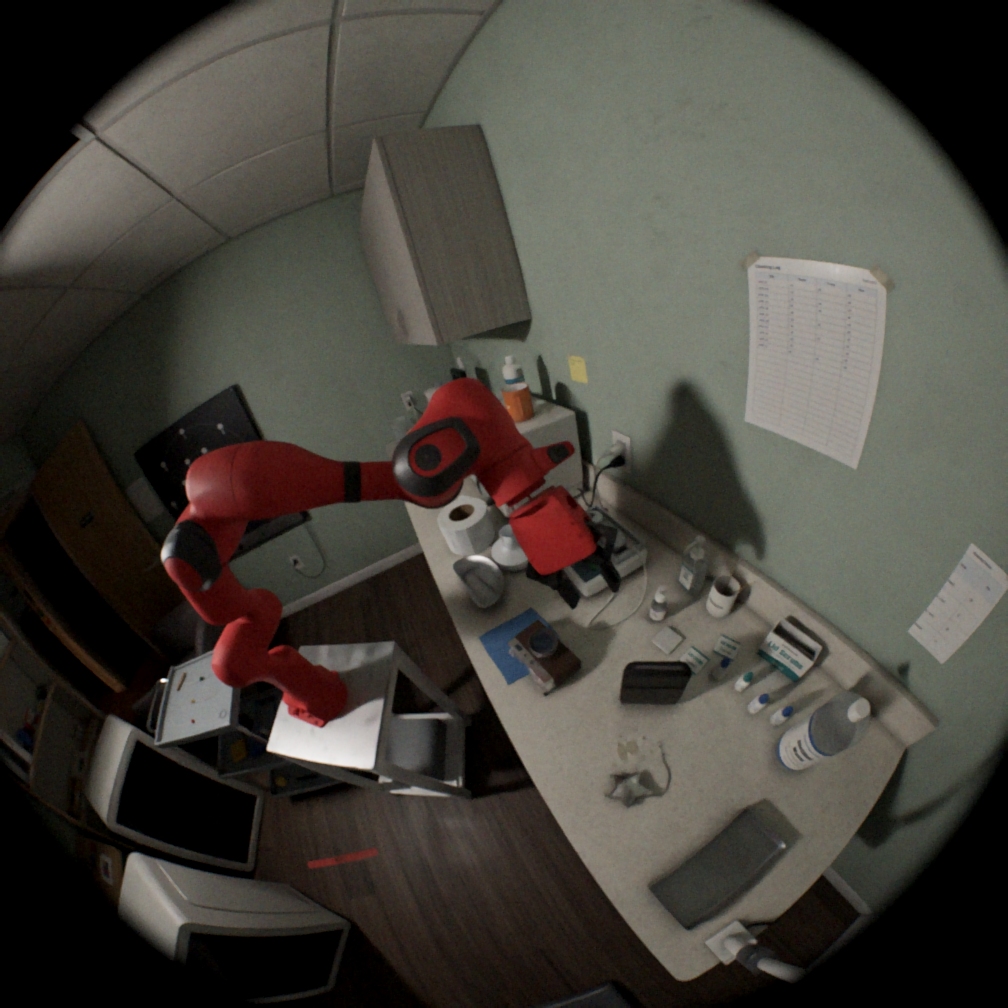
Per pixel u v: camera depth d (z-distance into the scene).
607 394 0.802
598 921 0.478
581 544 0.413
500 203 0.720
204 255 0.984
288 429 1.667
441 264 0.757
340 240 1.309
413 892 0.664
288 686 0.612
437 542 1.054
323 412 1.722
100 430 1.014
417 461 0.375
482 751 1.202
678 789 0.358
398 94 0.505
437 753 1.037
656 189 0.361
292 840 0.824
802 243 0.224
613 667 0.587
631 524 0.902
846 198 0.125
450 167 0.614
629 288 0.557
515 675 0.627
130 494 1.270
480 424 0.401
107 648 1.563
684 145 0.259
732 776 0.337
